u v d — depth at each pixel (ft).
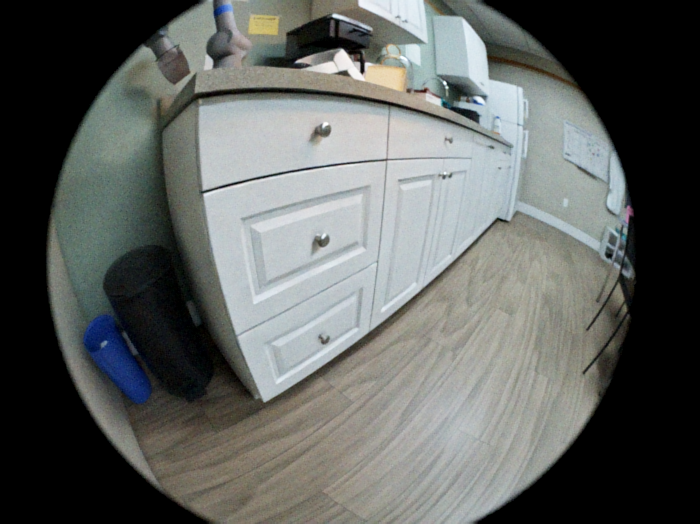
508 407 2.176
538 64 5.142
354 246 2.207
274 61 2.612
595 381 1.814
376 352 3.203
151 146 2.041
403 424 2.247
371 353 3.189
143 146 1.954
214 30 1.683
